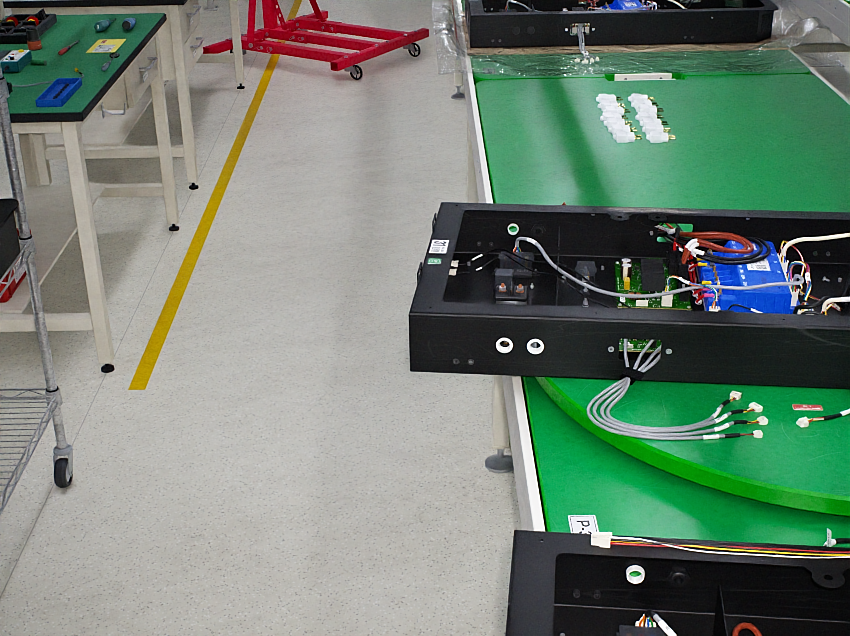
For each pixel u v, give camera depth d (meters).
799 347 1.718
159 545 2.822
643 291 2.016
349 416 3.331
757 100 3.191
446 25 7.544
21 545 2.830
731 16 3.693
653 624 1.252
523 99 3.233
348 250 4.372
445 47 7.041
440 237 2.014
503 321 1.752
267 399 3.421
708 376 1.754
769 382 1.748
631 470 1.638
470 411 3.344
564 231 2.162
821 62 6.608
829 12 4.420
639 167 2.734
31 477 3.085
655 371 1.760
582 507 1.564
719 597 1.231
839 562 1.228
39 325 2.868
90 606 2.631
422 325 1.769
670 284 2.037
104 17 4.217
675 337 1.733
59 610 2.620
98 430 3.285
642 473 1.632
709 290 1.971
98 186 4.457
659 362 1.753
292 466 3.112
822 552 1.239
